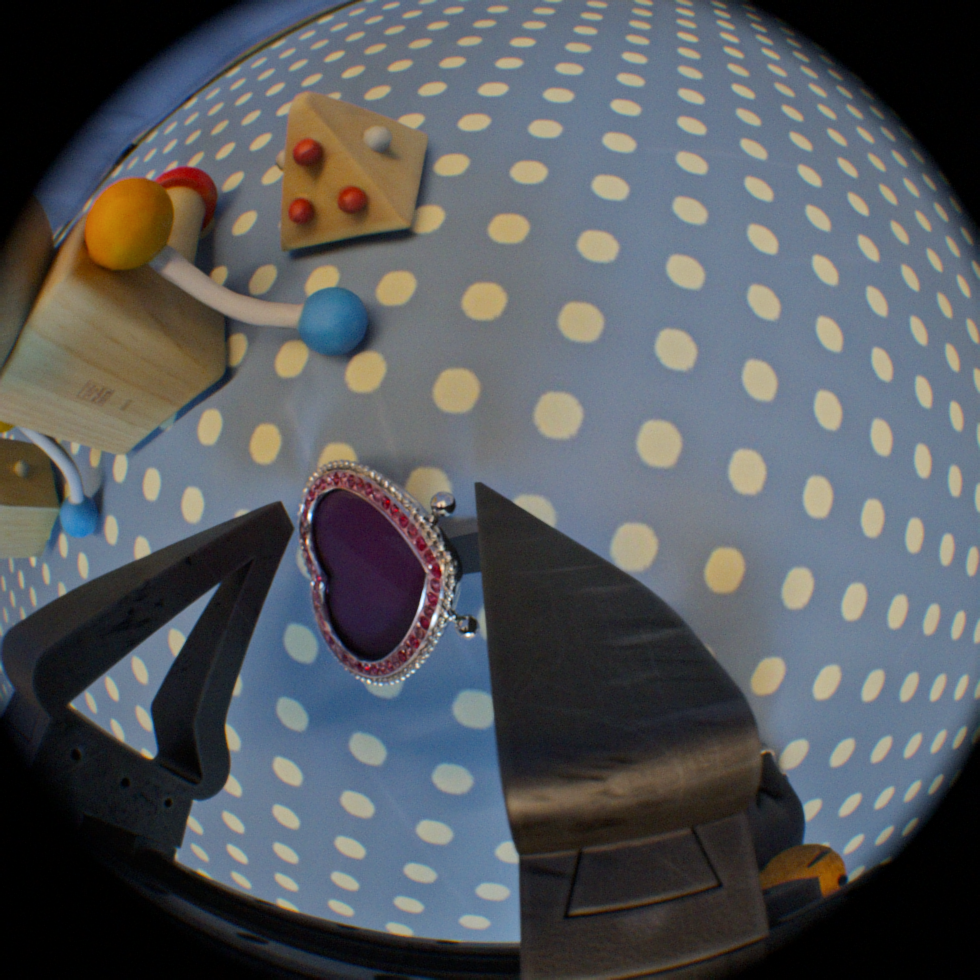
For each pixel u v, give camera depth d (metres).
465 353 0.109
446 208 0.112
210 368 0.104
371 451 0.110
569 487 0.104
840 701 0.090
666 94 0.107
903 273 0.093
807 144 0.099
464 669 0.104
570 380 0.105
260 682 0.110
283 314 0.092
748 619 0.096
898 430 0.092
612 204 0.107
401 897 0.101
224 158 0.129
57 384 0.067
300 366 0.114
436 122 0.116
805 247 0.099
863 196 0.096
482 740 0.102
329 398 0.112
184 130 0.140
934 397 0.090
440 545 0.077
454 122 0.115
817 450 0.096
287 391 0.114
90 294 0.055
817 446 0.096
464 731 0.103
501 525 0.065
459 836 0.101
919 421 0.091
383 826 0.104
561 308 0.107
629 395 0.103
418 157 0.103
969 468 0.086
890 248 0.094
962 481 0.086
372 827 0.104
